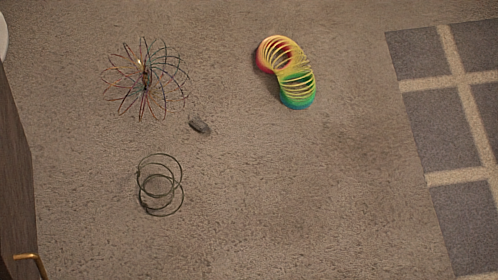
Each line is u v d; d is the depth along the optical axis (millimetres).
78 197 1748
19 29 1935
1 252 1186
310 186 1779
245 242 1716
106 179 1769
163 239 1712
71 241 1703
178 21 1962
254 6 1989
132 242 1707
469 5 2013
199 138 1822
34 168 1775
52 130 1818
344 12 1990
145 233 1717
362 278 1689
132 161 1791
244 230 1728
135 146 1808
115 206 1742
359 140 1834
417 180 1794
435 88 1895
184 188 1766
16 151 1483
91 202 1744
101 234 1713
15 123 1517
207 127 1835
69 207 1737
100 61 1903
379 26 1975
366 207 1761
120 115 1841
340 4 2001
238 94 1876
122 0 1984
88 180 1767
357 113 1865
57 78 1879
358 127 1849
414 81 1902
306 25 1969
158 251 1700
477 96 1890
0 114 1343
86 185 1761
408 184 1789
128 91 1870
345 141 1831
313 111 1863
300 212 1750
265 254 1705
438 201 1767
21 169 1522
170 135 1823
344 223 1743
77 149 1799
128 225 1724
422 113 1864
